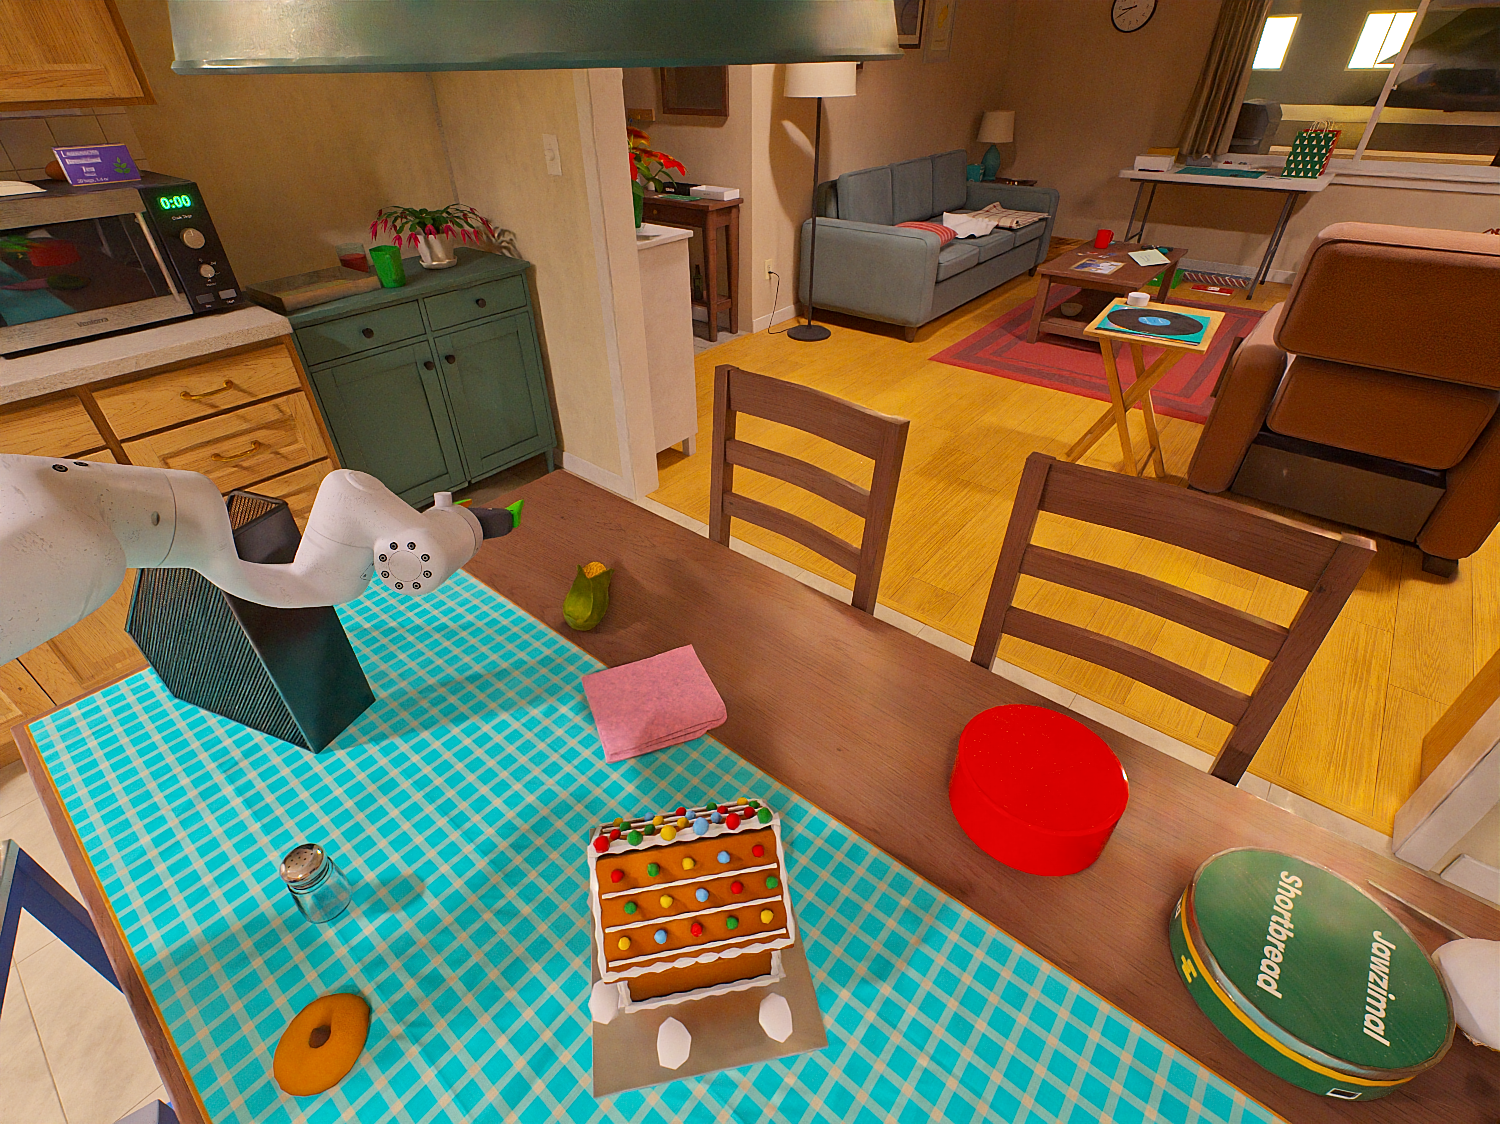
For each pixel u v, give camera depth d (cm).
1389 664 200.1
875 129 470.0
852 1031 61.1
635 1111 56.7
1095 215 582.2
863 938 67.5
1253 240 524.3
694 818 64.4
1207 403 347.0
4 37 149.3
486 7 23.4
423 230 240.9
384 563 71.7
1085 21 529.5
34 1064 124.9
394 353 227.5
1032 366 391.5
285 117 217.1
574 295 248.1
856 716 90.2
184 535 57.6
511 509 92.5
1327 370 221.7
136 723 91.1
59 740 89.0
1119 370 384.5
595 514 131.3
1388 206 471.3
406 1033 61.5
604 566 117.8
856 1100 57.0
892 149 493.9
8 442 150.4
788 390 129.9
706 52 25.3
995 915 69.1
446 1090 58.0
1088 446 264.8
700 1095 57.5
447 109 246.8
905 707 91.3
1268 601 223.7
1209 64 487.5
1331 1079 55.0
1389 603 221.9
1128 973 64.6
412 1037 61.2
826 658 99.0
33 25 151.7
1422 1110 56.0
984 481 289.1
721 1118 56.2
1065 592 229.0
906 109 489.2
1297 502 247.5
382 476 240.3
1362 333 209.1
